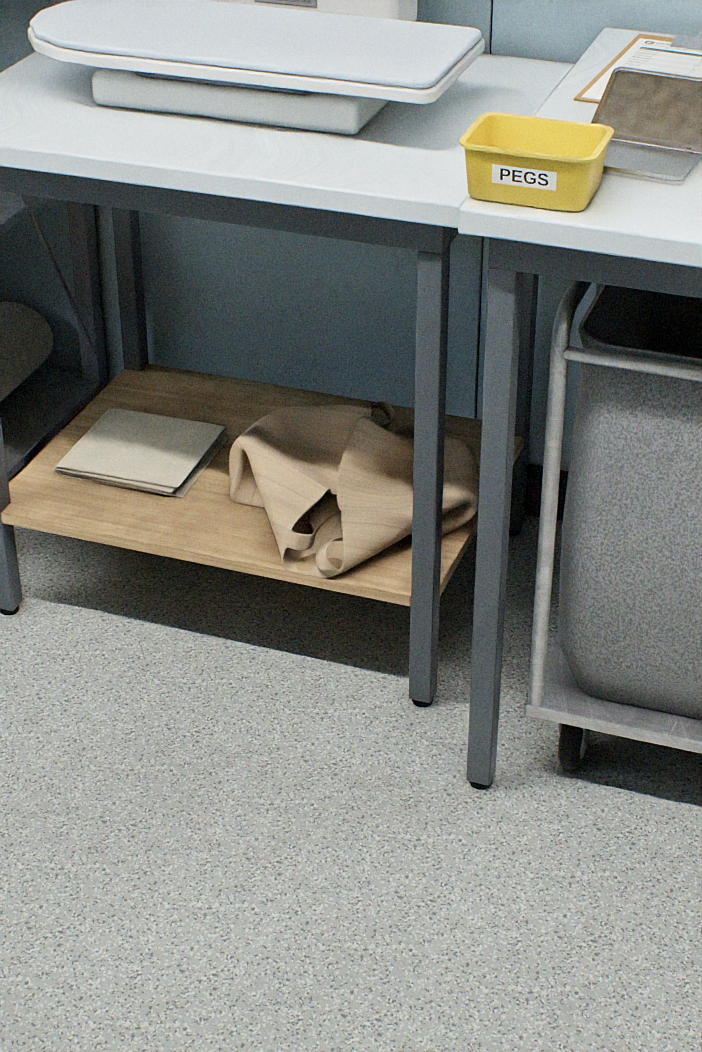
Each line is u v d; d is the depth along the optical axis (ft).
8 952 7.298
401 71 7.481
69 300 10.044
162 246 10.131
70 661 9.002
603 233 6.430
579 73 7.922
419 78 7.402
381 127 7.890
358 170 7.443
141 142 7.737
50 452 9.493
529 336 9.301
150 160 7.550
